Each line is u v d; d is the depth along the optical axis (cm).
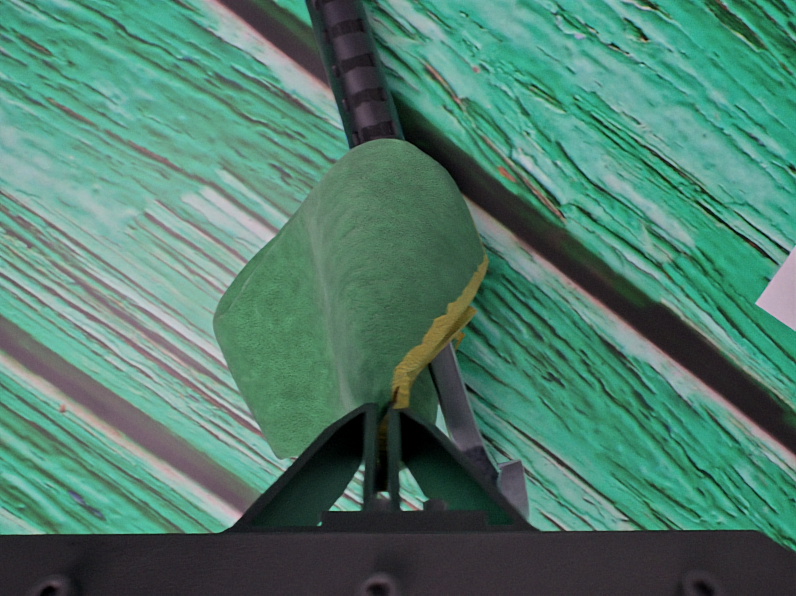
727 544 7.8
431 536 7.9
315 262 27.6
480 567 7.6
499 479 20.8
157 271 30.8
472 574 7.5
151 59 29.6
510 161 30.9
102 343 31.2
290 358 29.9
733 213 31.8
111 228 30.5
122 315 31.0
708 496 33.6
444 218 24.0
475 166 30.9
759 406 33.1
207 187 30.4
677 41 30.6
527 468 33.0
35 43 29.3
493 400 32.4
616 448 33.1
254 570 7.5
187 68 29.7
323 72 30.0
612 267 31.8
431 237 21.9
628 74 30.6
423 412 19.6
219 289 31.1
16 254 30.4
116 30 29.4
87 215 30.4
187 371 31.5
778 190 31.7
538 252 31.6
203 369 31.6
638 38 30.5
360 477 32.6
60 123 29.8
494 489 12.2
